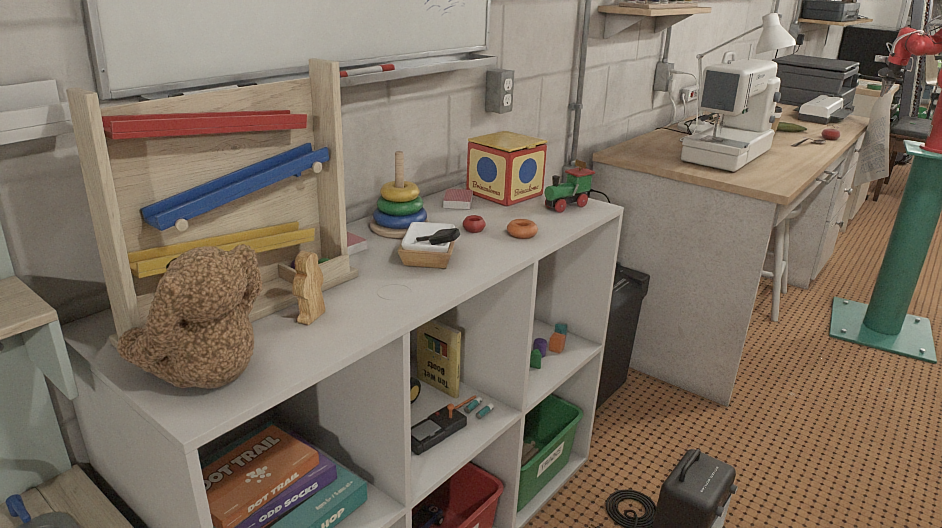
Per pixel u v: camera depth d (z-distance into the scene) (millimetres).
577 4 1861
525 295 1313
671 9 1960
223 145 957
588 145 2158
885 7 4872
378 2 1268
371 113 1360
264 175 970
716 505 1409
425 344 1469
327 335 972
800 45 4056
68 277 965
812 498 1727
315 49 1185
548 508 1684
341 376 1159
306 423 1296
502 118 1732
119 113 824
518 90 1753
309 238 1076
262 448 1111
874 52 4932
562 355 1637
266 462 1080
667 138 2351
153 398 817
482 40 1551
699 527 1414
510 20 1638
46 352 853
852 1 4148
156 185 892
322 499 1105
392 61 1357
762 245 1870
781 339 2502
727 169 1967
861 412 2082
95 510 961
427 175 1559
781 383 2228
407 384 1057
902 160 5011
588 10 1865
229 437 1294
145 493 909
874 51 4929
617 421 2022
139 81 952
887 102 2526
